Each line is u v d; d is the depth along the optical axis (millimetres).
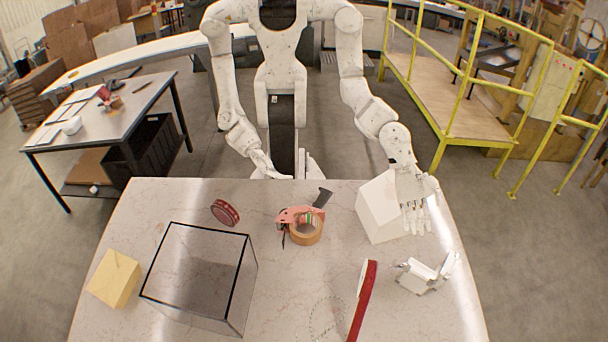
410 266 649
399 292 691
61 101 3183
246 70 3707
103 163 1493
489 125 1999
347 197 952
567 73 1356
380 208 769
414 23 7417
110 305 552
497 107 2303
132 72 3882
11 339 814
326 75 3566
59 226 1627
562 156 2321
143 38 6390
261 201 934
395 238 826
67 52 4059
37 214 1681
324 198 890
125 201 909
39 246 1443
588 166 2387
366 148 2398
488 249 1604
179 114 2033
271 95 1050
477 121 2028
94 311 574
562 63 1305
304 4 716
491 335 1142
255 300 677
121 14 5938
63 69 3072
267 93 1022
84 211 1776
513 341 1073
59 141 1195
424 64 2980
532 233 1664
